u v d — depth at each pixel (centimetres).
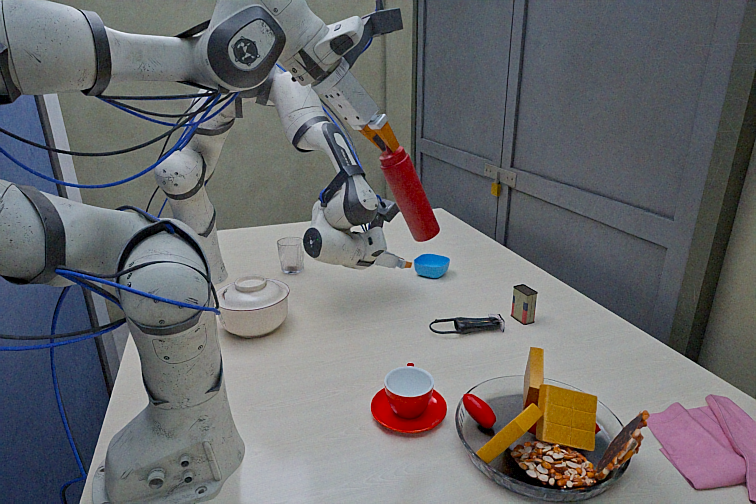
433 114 238.2
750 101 97.6
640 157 126.2
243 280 118.2
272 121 289.3
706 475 74.6
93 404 142.1
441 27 219.5
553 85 154.1
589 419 80.0
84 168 265.3
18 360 97.4
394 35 280.1
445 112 226.0
